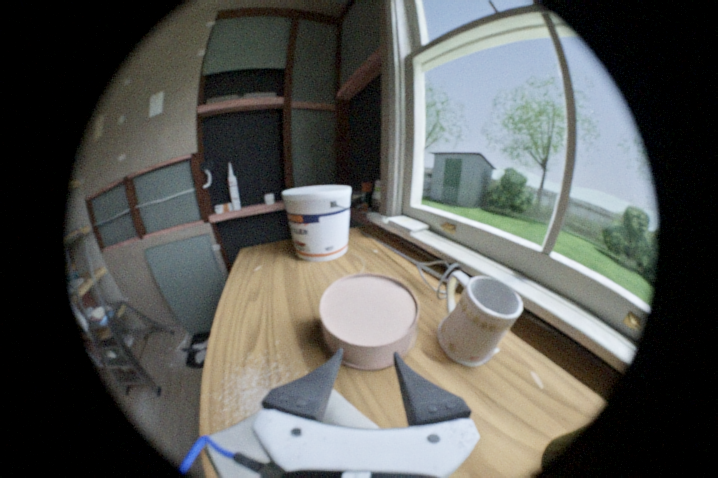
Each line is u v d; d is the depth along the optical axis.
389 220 0.493
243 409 0.088
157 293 0.580
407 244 0.508
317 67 0.665
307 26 0.468
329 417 0.098
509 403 0.079
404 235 0.440
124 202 0.331
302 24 0.444
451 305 0.224
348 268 0.384
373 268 0.384
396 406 0.115
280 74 0.638
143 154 0.329
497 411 0.077
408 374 0.085
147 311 0.526
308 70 0.653
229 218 0.790
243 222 0.915
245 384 0.118
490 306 0.183
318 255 0.400
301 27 0.457
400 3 0.192
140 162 0.331
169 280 0.574
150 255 0.478
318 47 0.589
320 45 0.586
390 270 0.375
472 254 0.305
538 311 0.146
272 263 0.392
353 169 0.960
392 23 0.244
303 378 0.075
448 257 0.316
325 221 0.365
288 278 0.337
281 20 0.370
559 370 0.076
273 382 0.131
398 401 0.120
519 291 0.181
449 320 0.187
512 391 0.091
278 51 0.505
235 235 0.912
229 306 0.235
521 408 0.065
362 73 0.511
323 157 0.957
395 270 0.375
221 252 0.836
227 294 0.263
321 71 0.690
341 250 0.436
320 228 0.368
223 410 0.077
